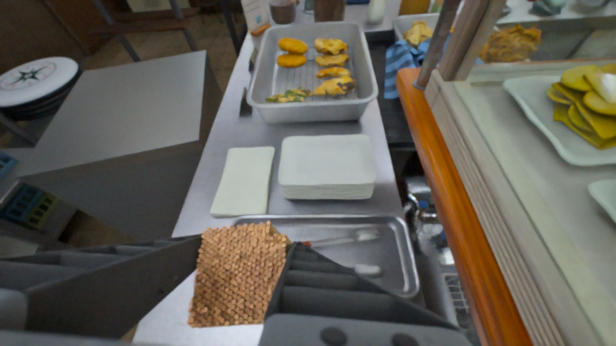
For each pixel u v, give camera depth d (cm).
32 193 144.4
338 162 44.2
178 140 82.5
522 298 18.1
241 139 57.5
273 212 45.3
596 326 14.6
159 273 8.9
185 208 47.2
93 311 6.2
